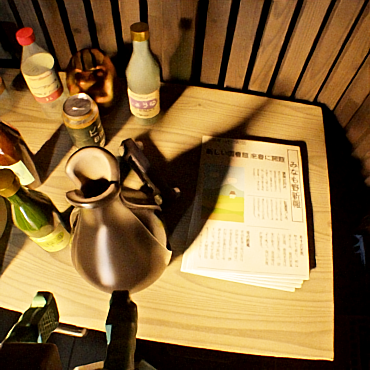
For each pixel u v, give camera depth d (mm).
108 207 305
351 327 1328
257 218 564
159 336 490
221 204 574
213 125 691
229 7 595
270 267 523
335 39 615
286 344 490
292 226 559
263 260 529
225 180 597
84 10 640
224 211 568
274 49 668
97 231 348
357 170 1019
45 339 229
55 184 608
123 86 734
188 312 510
